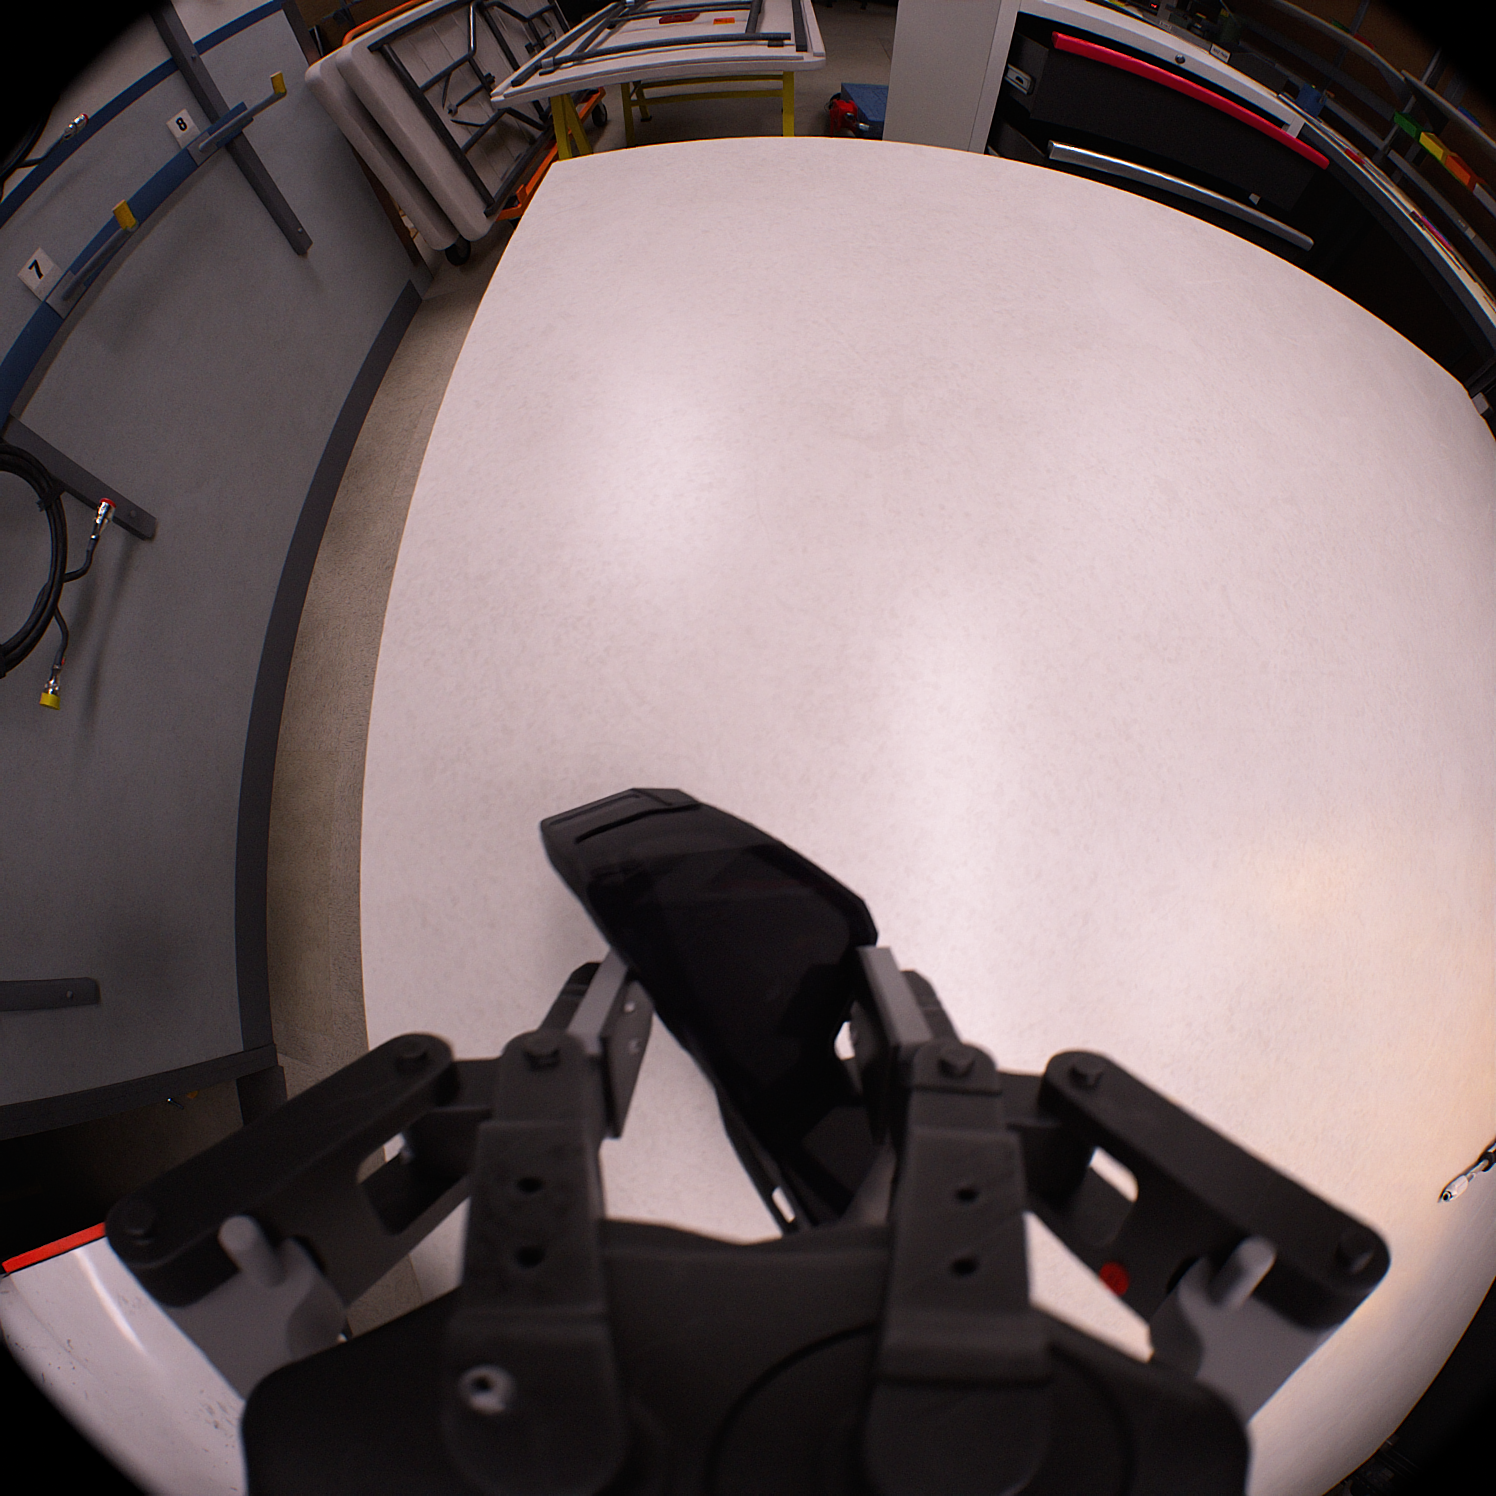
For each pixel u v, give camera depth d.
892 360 0.273
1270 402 0.277
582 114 1.269
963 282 0.288
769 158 0.323
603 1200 0.066
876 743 0.236
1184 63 0.325
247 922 0.912
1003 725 0.236
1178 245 0.313
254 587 0.934
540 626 0.247
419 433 1.183
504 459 0.264
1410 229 0.302
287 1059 0.917
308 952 0.964
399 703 0.242
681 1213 0.201
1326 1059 0.201
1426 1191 0.165
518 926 0.224
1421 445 0.283
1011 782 0.232
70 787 0.483
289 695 1.065
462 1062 0.073
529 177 1.443
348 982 0.954
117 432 0.469
